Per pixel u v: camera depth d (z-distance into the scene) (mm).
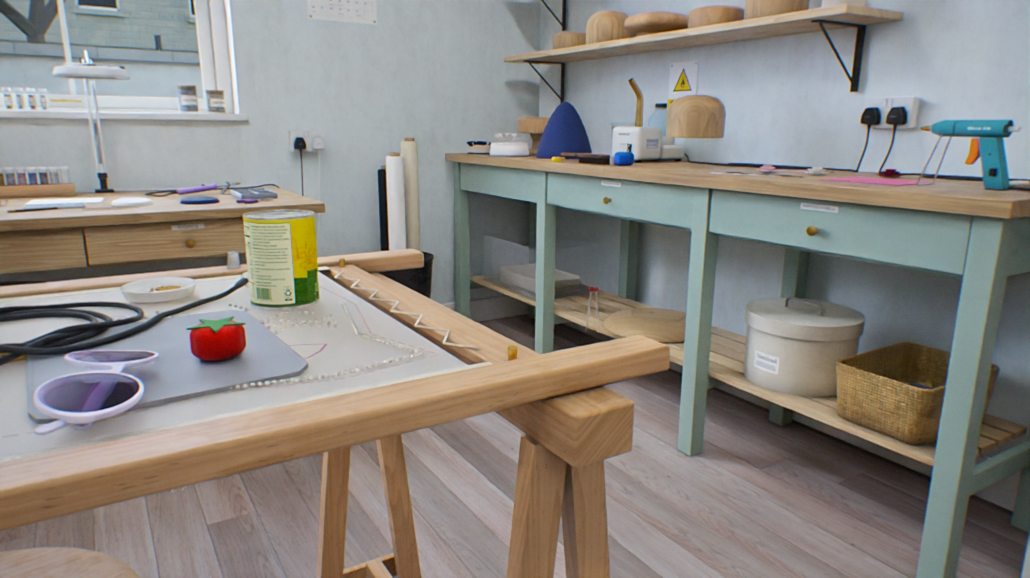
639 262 2999
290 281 757
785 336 1887
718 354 2266
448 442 2213
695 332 2049
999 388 1845
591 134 3178
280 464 2067
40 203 2168
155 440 434
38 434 440
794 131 2276
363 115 3048
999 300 1385
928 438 1617
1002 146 1475
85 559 774
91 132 2497
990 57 1774
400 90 3113
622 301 2916
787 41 2261
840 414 1761
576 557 633
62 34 2542
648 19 2436
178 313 746
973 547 1685
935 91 1894
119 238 2012
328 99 2955
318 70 2910
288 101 2872
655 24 2441
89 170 2559
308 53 2876
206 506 1842
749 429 2323
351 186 3083
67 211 2002
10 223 1840
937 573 1518
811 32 2185
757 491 1931
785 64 2277
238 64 2747
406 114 3150
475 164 3095
